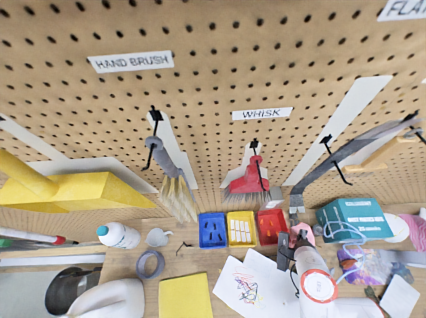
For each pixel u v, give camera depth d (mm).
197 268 727
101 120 297
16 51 200
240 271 701
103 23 181
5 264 1547
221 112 294
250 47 208
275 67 230
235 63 223
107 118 294
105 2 188
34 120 291
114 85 242
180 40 198
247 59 220
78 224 926
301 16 184
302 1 173
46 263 1534
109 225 637
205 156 409
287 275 680
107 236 615
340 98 279
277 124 325
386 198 764
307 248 535
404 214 789
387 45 213
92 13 174
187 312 645
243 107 286
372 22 191
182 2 170
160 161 295
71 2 166
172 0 168
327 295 414
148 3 169
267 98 273
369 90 268
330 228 701
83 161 403
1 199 357
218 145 374
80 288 1436
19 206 408
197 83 245
